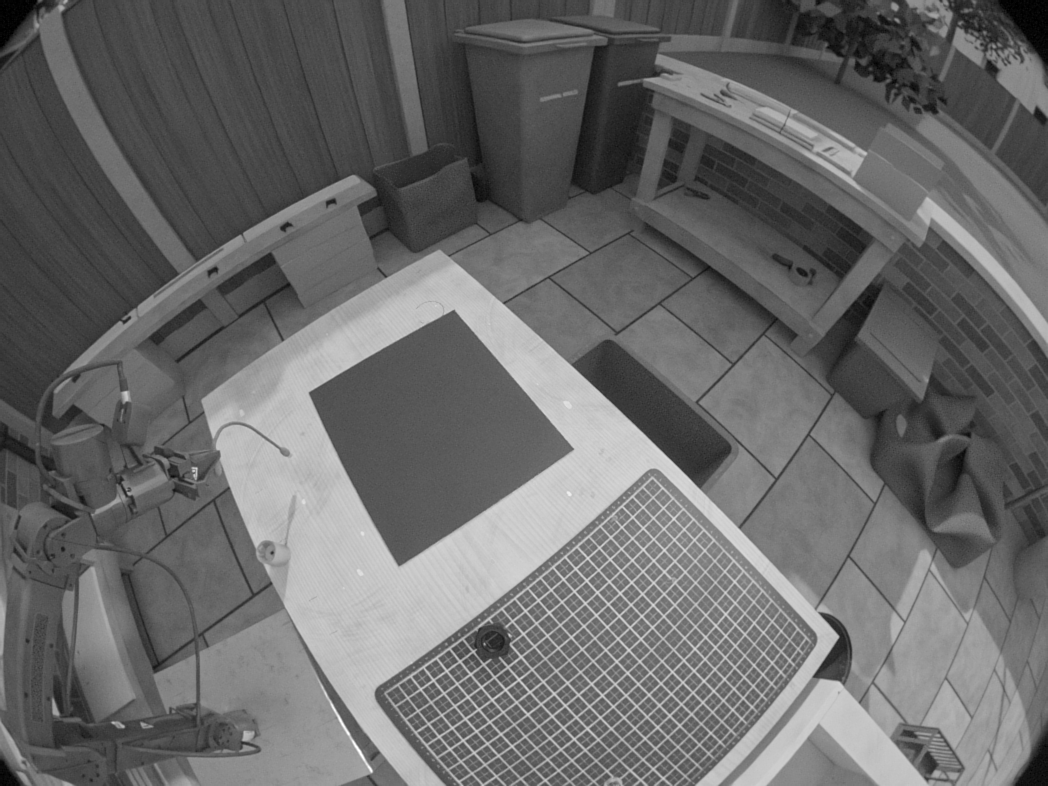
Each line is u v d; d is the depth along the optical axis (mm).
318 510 621
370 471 654
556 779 417
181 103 921
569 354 1644
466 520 614
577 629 531
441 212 1843
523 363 761
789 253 1687
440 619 541
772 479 1362
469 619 542
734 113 1173
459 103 1756
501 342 785
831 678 822
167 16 617
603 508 624
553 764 430
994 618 911
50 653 155
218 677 478
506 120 1565
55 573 187
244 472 651
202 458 401
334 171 1638
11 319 818
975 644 882
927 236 1140
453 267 895
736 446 1062
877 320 1317
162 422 1500
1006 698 640
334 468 658
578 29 1259
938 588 1062
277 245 1447
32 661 130
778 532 1260
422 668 502
